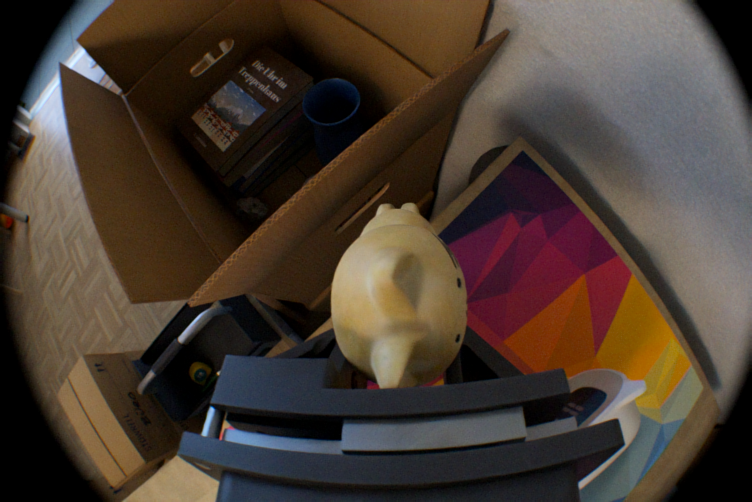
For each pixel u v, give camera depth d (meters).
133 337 0.973
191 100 0.556
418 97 0.225
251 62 0.562
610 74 0.219
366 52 0.461
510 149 0.316
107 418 0.542
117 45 0.343
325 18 0.460
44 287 1.009
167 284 0.244
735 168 0.154
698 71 0.140
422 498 0.056
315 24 0.501
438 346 0.089
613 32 0.185
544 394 0.068
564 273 0.290
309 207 0.252
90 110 0.292
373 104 0.593
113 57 0.352
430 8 0.302
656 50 0.163
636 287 0.285
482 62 0.272
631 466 0.241
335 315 0.097
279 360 0.086
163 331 0.812
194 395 0.903
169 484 0.246
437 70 0.382
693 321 0.300
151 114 0.497
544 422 0.076
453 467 0.058
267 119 0.533
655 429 0.249
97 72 0.636
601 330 0.278
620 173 0.291
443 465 0.059
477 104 0.414
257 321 0.912
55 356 0.942
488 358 0.107
